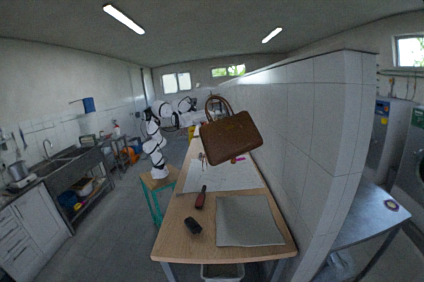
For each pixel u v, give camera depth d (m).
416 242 0.550
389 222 0.423
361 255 0.869
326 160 0.383
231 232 0.657
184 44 4.016
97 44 2.752
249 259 0.538
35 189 1.352
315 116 0.423
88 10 1.518
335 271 0.743
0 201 0.995
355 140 0.307
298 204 0.560
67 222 1.690
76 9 1.401
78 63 2.713
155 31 2.802
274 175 0.853
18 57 1.467
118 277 1.223
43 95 1.980
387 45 1.436
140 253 1.502
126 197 2.557
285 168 0.695
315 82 0.393
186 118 0.824
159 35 3.063
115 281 1.179
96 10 1.580
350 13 1.603
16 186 1.212
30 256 1.085
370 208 0.557
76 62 2.656
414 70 1.000
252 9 2.129
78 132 2.757
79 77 2.771
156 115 1.291
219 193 0.976
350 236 0.480
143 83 5.943
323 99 0.370
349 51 0.243
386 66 1.619
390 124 1.246
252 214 0.754
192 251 0.611
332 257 0.856
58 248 1.512
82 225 1.941
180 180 1.194
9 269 0.801
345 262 0.763
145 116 1.265
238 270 0.989
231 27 2.993
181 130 6.525
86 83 2.983
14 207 1.067
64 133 2.417
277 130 0.767
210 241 0.648
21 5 0.871
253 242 0.595
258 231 0.645
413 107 0.820
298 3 1.744
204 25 2.807
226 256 0.562
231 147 0.744
